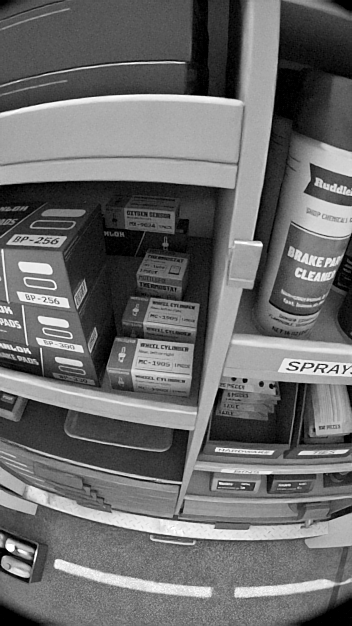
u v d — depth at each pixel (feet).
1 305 0.996
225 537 2.987
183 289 1.601
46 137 0.469
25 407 2.216
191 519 3.036
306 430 1.586
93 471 1.977
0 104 0.520
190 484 2.389
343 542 2.403
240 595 3.485
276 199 0.911
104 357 1.300
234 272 0.505
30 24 0.379
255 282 1.127
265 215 0.985
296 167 0.603
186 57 0.437
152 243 1.865
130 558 4.115
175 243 1.845
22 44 0.414
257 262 0.484
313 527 2.949
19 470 2.638
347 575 3.380
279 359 0.797
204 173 0.491
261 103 0.387
